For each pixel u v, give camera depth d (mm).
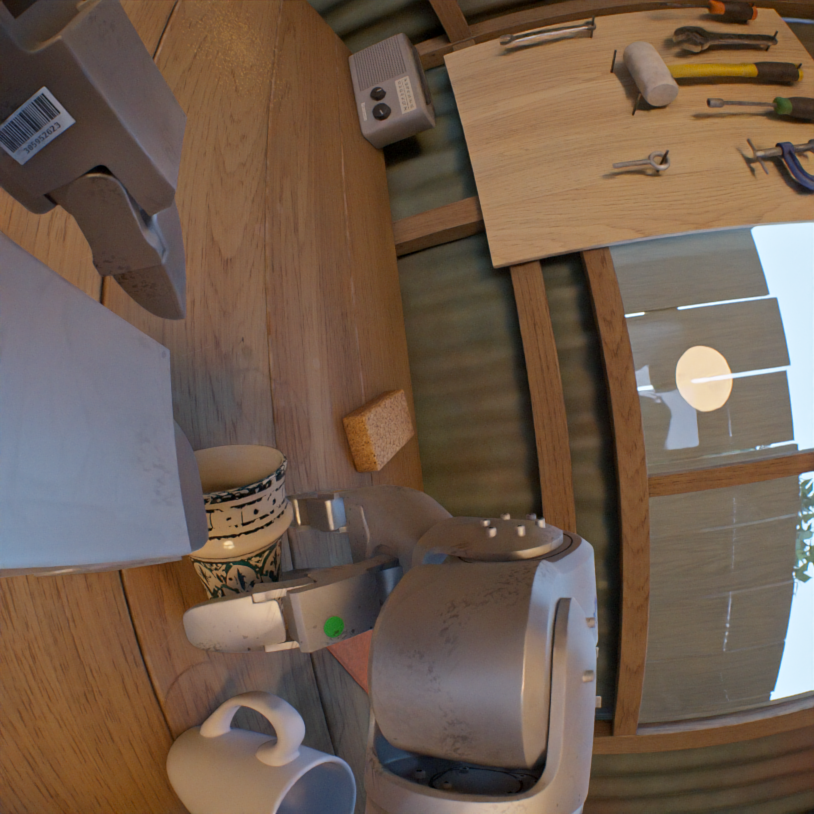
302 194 385
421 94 494
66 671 129
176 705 181
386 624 86
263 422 306
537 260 528
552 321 575
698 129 392
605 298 486
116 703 147
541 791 56
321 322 397
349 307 453
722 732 376
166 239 67
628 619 465
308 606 139
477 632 76
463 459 619
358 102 530
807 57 272
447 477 645
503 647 71
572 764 61
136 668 167
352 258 472
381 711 76
